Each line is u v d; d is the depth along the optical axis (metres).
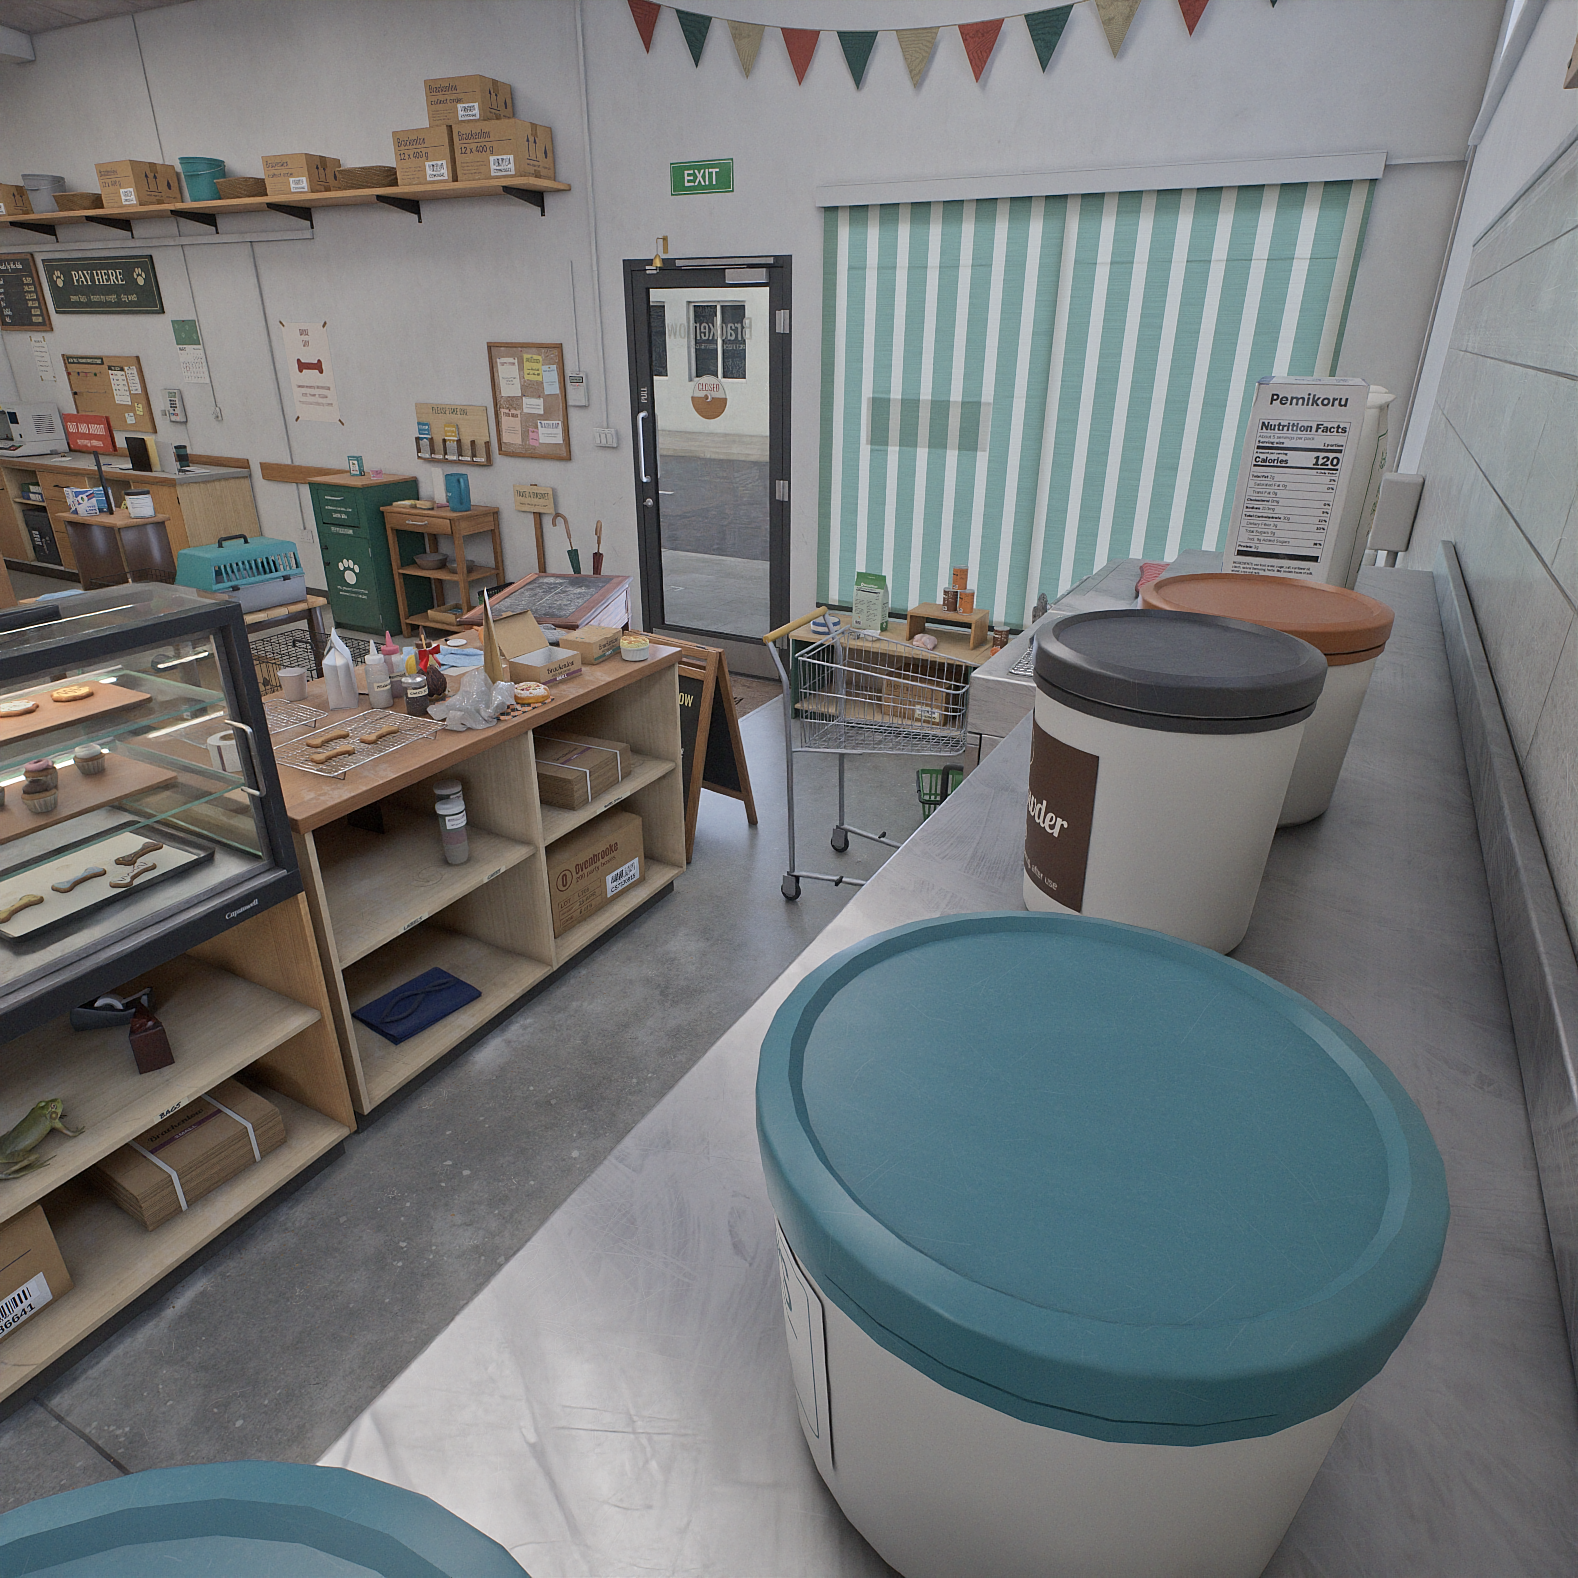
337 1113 2.402
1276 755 0.391
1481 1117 0.350
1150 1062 0.227
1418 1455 0.244
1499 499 0.854
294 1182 2.348
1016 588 4.885
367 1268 2.168
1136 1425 0.164
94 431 4.787
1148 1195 0.192
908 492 4.969
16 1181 1.810
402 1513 0.137
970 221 4.401
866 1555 0.224
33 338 7.864
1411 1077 0.368
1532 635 0.595
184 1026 2.213
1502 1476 0.240
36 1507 0.138
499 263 5.628
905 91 4.355
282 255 6.357
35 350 7.908
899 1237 0.180
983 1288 0.169
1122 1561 0.188
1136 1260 0.178
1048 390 4.498
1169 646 0.420
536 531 6.159
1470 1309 0.281
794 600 5.521
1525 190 1.208
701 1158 0.330
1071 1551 0.187
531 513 6.165
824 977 0.251
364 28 5.492
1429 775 0.620
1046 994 0.250
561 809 3.059
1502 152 1.929
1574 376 0.648
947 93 4.282
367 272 6.088
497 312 5.752
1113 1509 0.179
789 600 5.535
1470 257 2.172
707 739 3.713
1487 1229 0.306
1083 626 0.447
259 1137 2.289
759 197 4.815
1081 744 0.404
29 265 7.546
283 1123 2.409
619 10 4.807
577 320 5.526
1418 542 1.653
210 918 1.968
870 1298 0.178
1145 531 4.516
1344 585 0.888
